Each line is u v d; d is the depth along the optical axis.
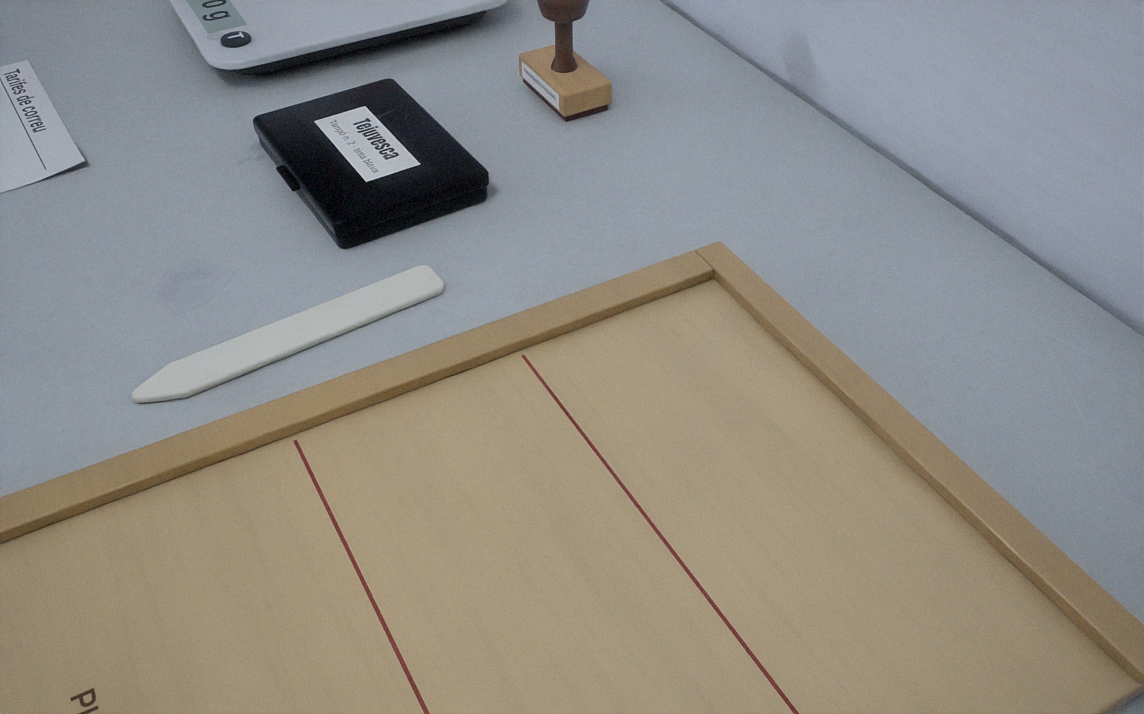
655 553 0.372
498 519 0.384
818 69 0.622
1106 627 0.341
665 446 0.409
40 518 0.380
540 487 0.395
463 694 0.332
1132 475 0.409
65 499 0.385
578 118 0.613
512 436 0.414
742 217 0.539
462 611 0.355
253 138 0.600
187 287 0.501
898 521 0.381
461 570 0.367
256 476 0.400
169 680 0.337
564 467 0.402
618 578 0.364
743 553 0.372
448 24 0.689
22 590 0.363
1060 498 0.401
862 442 0.410
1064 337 0.469
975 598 0.357
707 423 0.418
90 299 0.495
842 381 0.427
